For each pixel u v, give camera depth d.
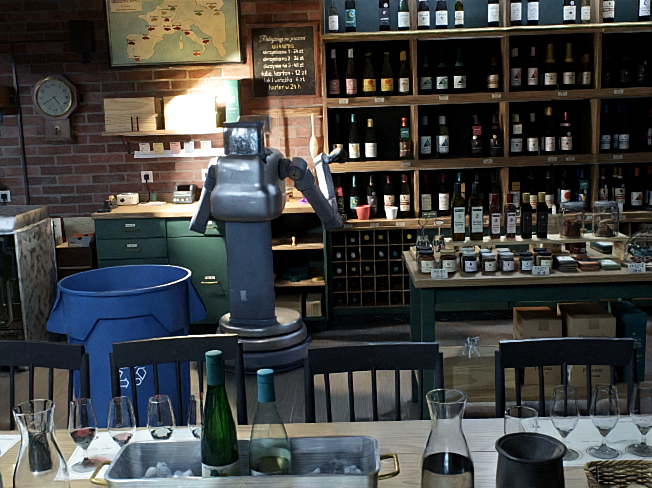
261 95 5.714
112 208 5.440
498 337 5.173
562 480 1.435
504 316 5.602
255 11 5.621
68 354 2.294
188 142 5.754
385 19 5.340
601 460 1.566
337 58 5.659
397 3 5.585
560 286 3.385
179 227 5.285
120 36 5.655
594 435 1.820
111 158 5.822
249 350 4.585
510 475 1.430
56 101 5.683
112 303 3.423
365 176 5.802
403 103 5.368
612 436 1.812
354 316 5.622
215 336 2.330
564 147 5.468
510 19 5.358
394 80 5.678
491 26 5.348
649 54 5.613
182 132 5.527
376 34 5.233
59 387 4.504
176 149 5.777
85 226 5.897
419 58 5.648
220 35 5.641
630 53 5.615
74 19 5.652
